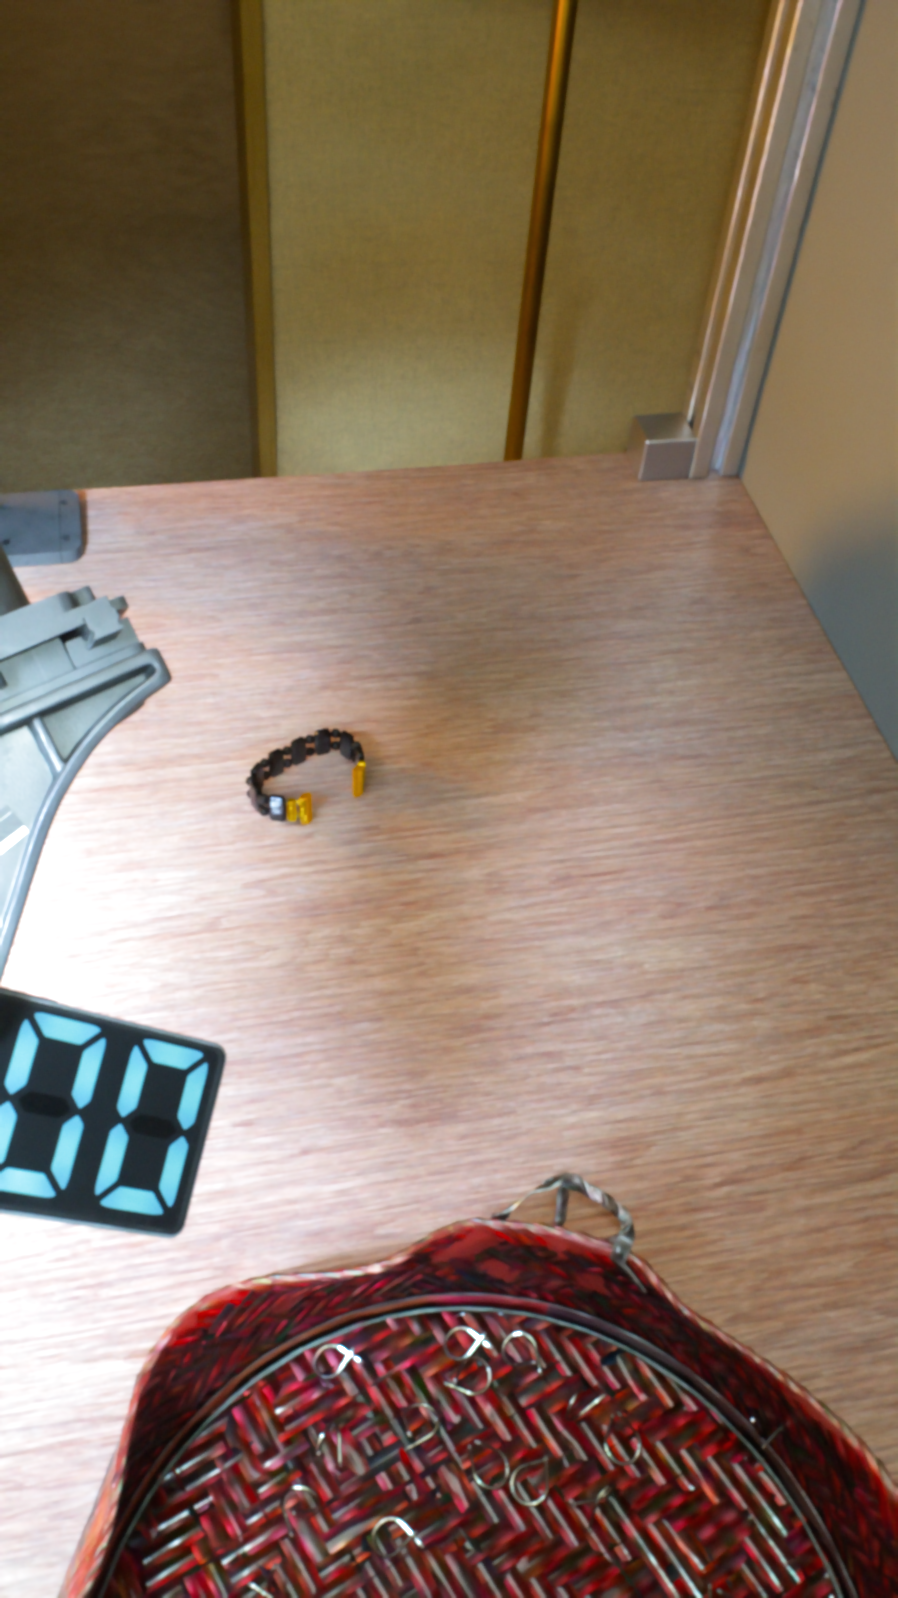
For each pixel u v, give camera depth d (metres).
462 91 1.740
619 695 0.933
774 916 0.820
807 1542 0.597
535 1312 0.652
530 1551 0.588
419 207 1.838
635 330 2.036
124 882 0.807
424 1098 0.728
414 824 0.849
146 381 2.511
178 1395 0.590
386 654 0.945
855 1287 0.677
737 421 1.063
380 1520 0.590
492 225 1.876
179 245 2.829
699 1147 0.720
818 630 0.989
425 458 2.130
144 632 0.944
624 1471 0.611
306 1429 0.614
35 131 3.109
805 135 0.907
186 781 0.860
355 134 1.754
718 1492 0.608
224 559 0.999
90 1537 0.529
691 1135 0.724
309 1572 0.578
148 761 0.869
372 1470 0.605
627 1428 0.623
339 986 0.770
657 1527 0.597
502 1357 0.637
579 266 1.944
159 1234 0.435
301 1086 0.728
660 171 1.866
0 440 2.370
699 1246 0.685
